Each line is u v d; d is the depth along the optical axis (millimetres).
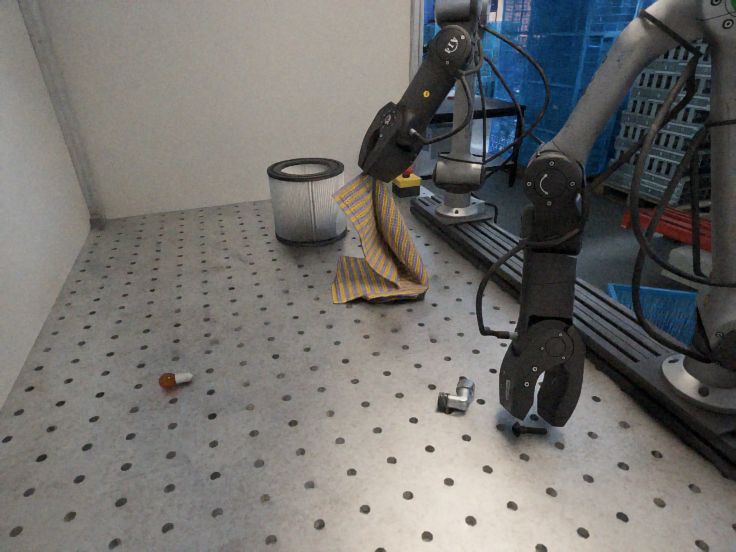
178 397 670
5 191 790
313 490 531
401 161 832
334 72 1323
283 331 810
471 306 869
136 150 1251
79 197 1194
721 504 506
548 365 554
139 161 1265
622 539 474
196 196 1358
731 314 516
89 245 1152
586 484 531
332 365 726
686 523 488
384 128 798
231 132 1308
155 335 807
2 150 808
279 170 1089
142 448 590
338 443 604
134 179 1282
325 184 1056
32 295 820
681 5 447
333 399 660
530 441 587
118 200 1294
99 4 1084
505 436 595
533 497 518
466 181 1102
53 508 518
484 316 838
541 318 589
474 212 1142
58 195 1043
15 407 659
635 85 3440
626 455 565
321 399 660
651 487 526
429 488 530
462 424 614
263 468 559
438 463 560
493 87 8583
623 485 529
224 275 998
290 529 491
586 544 470
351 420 624
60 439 605
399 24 1320
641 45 459
